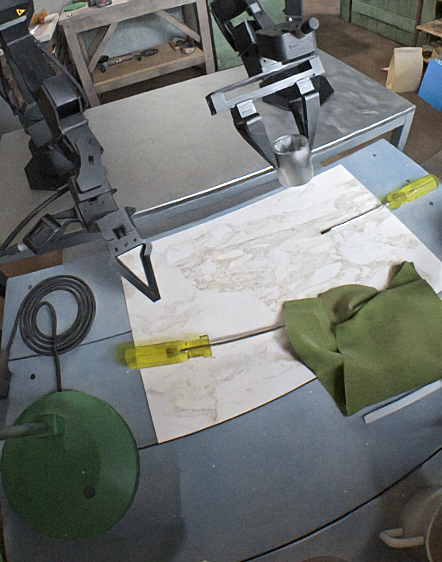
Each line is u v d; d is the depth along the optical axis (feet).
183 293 1.279
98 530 0.476
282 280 1.252
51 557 0.386
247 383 0.908
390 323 0.924
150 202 1.942
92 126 2.835
